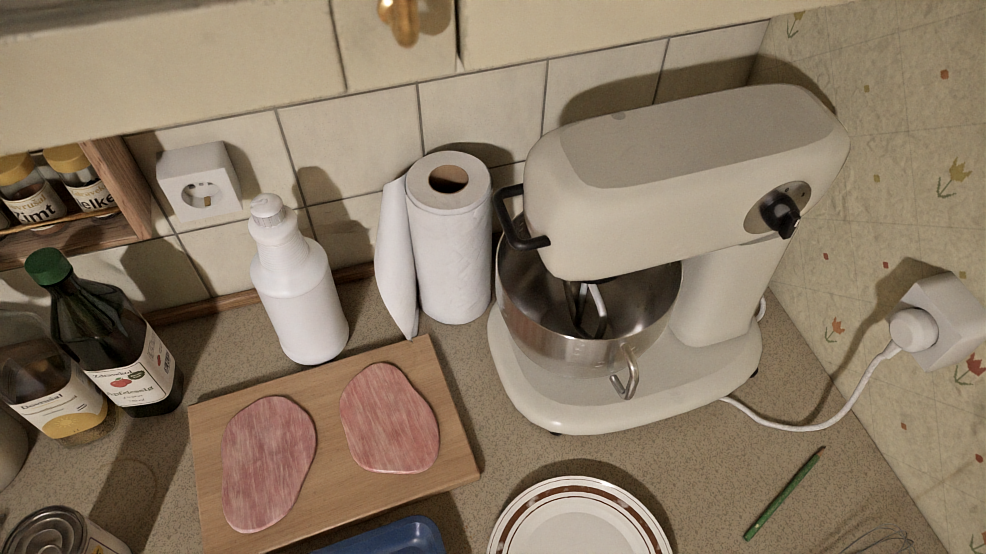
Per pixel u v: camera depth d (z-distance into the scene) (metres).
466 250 0.779
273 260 0.711
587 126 0.621
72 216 0.645
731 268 0.729
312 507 0.738
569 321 0.852
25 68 0.272
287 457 0.765
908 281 0.706
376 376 0.829
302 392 0.819
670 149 0.604
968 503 0.698
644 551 0.722
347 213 0.852
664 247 0.635
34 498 0.756
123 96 0.294
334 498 0.744
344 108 0.727
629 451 0.802
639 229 0.600
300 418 0.794
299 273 0.733
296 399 0.814
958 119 0.606
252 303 0.911
